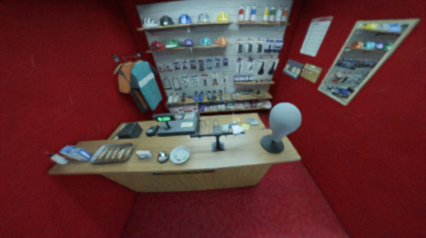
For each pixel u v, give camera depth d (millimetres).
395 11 625
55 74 682
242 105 2332
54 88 677
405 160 656
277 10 1424
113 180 1116
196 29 1549
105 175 987
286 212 1240
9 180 458
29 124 551
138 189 1348
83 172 615
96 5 965
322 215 1178
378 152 807
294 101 1844
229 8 1396
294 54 1709
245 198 1396
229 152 711
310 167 1566
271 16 1403
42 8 590
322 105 1323
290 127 520
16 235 450
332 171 1225
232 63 1946
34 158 561
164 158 654
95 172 619
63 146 716
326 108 1271
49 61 647
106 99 1112
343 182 1096
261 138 781
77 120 823
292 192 1406
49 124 645
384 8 674
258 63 1859
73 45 791
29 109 554
